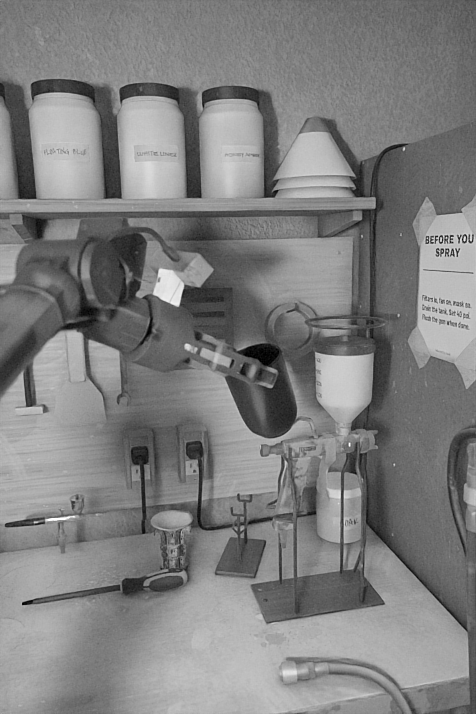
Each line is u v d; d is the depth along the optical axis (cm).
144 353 58.2
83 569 101.1
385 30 108.3
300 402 116.4
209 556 104.2
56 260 47.5
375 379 109.2
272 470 117.8
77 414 103.7
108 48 98.7
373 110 110.6
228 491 116.5
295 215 107.7
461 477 83.7
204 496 115.6
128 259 57.7
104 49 98.6
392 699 72.3
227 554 103.2
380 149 112.2
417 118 112.7
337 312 114.7
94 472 109.8
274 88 105.8
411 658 78.0
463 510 83.8
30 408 101.2
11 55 95.8
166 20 99.9
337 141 110.1
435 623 84.9
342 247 112.5
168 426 111.3
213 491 115.8
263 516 121.0
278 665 77.2
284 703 70.9
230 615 87.6
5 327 40.5
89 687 74.2
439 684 73.6
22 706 71.6
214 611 88.7
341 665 74.1
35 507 108.6
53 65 97.4
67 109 83.0
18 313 42.0
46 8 95.7
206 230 107.8
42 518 97.4
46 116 83.0
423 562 96.1
